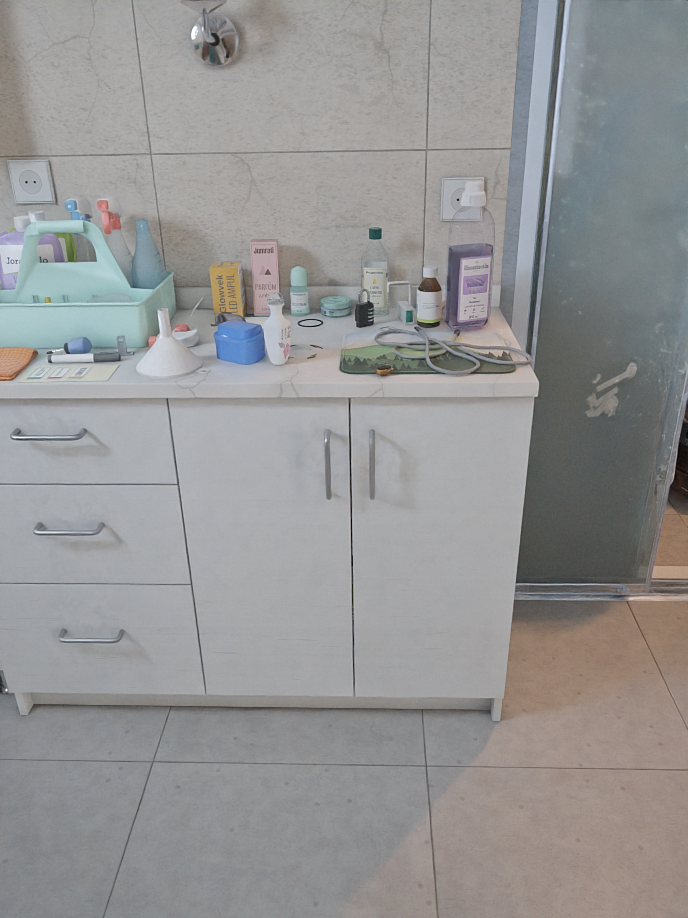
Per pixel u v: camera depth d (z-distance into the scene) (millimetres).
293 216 1713
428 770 1644
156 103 1618
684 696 1824
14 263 1610
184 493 1492
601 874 1425
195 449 1447
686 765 1643
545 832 1505
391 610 1603
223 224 1726
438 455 1435
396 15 1529
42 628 1658
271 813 1555
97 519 1526
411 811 1553
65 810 1570
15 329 1536
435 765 1656
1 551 1570
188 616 1629
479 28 1534
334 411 1402
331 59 1569
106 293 1613
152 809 1568
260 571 1570
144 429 1432
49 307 1512
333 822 1534
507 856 1460
